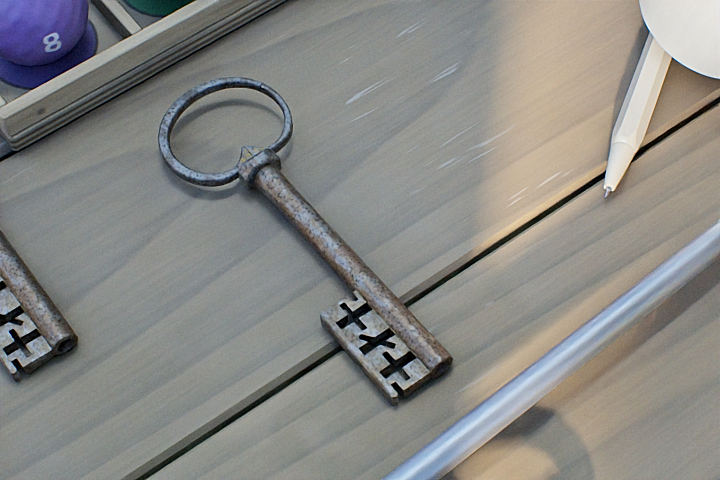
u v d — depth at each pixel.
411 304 0.540
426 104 0.583
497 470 0.495
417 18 0.609
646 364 0.515
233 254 0.548
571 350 0.499
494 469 0.496
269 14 0.613
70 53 0.594
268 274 0.542
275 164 0.558
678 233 0.545
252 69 0.597
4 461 0.505
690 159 0.563
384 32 0.605
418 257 0.544
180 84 0.594
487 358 0.519
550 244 0.545
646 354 0.517
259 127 0.580
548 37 0.600
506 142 0.571
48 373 0.523
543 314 0.528
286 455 0.502
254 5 0.606
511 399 0.490
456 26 0.605
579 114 0.577
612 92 0.583
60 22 0.565
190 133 0.580
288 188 0.549
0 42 0.566
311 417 0.509
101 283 0.543
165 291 0.540
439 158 0.568
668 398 0.508
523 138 0.572
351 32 0.606
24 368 0.519
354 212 0.556
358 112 0.583
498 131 0.574
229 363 0.522
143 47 0.583
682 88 0.583
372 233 0.551
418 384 0.510
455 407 0.509
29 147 0.580
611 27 0.602
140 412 0.513
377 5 0.614
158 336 0.530
